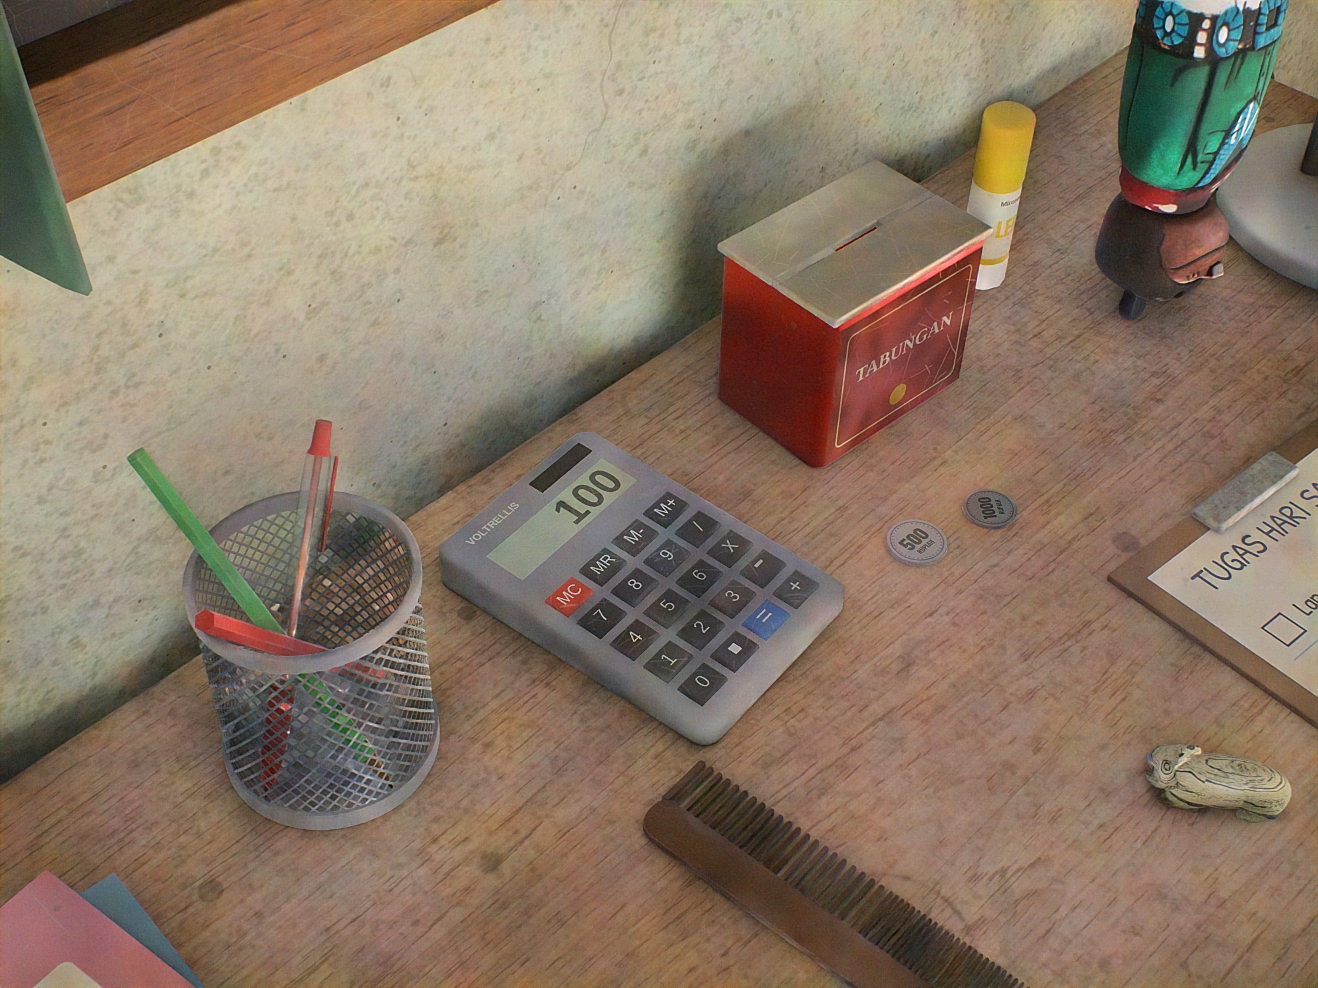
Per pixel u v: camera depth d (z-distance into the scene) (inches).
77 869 25.08
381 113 26.06
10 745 27.07
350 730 24.27
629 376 33.02
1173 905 25.08
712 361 33.39
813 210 30.91
